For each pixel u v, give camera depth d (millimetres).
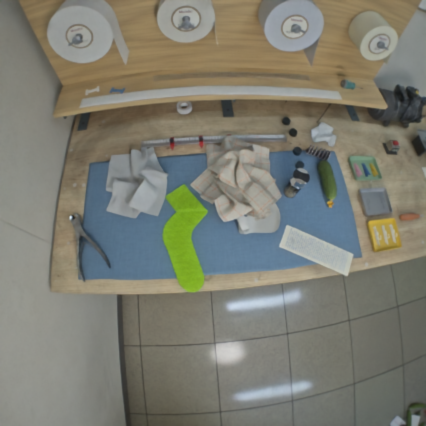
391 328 1328
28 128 608
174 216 746
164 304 1400
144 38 615
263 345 1319
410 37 674
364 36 515
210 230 737
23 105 572
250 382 1238
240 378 1248
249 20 583
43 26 501
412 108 785
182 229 733
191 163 816
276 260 706
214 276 690
